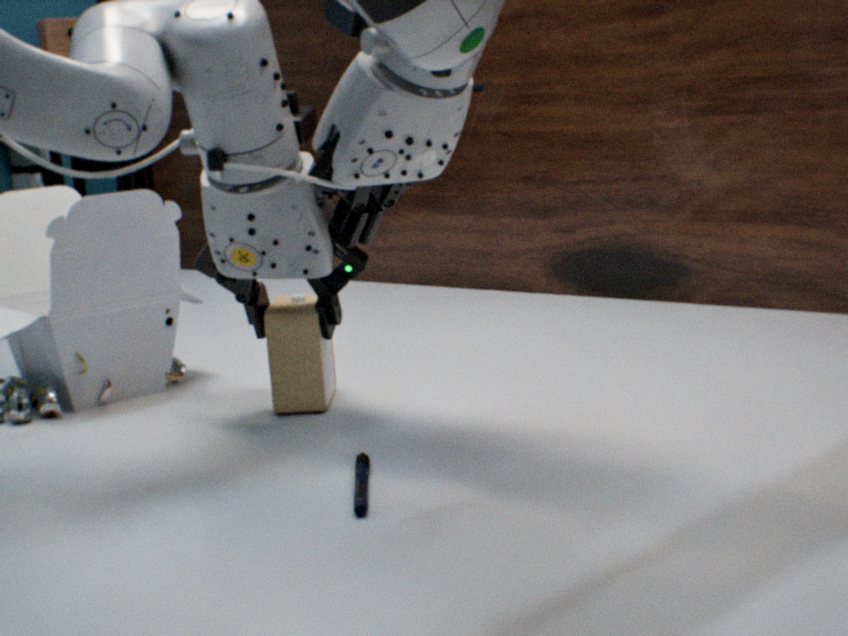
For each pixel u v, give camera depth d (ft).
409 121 3.589
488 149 5.870
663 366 4.437
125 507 3.425
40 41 9.589
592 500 3.225
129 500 3.478
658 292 5.473
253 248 3.954
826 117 4.919
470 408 4.105
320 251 3.936
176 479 3.623
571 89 5.561
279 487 3.493
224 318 5.798
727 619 2.533
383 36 3.127
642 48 5.329
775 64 5.003
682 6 5.193
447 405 4.158
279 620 2.676
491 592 2.735
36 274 4.700
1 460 3.922
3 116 3.381
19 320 4.353
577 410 3.998
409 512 3.236
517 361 4.651
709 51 5.156
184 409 4.341
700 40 5.171
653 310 5.317
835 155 4.922
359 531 3.134
